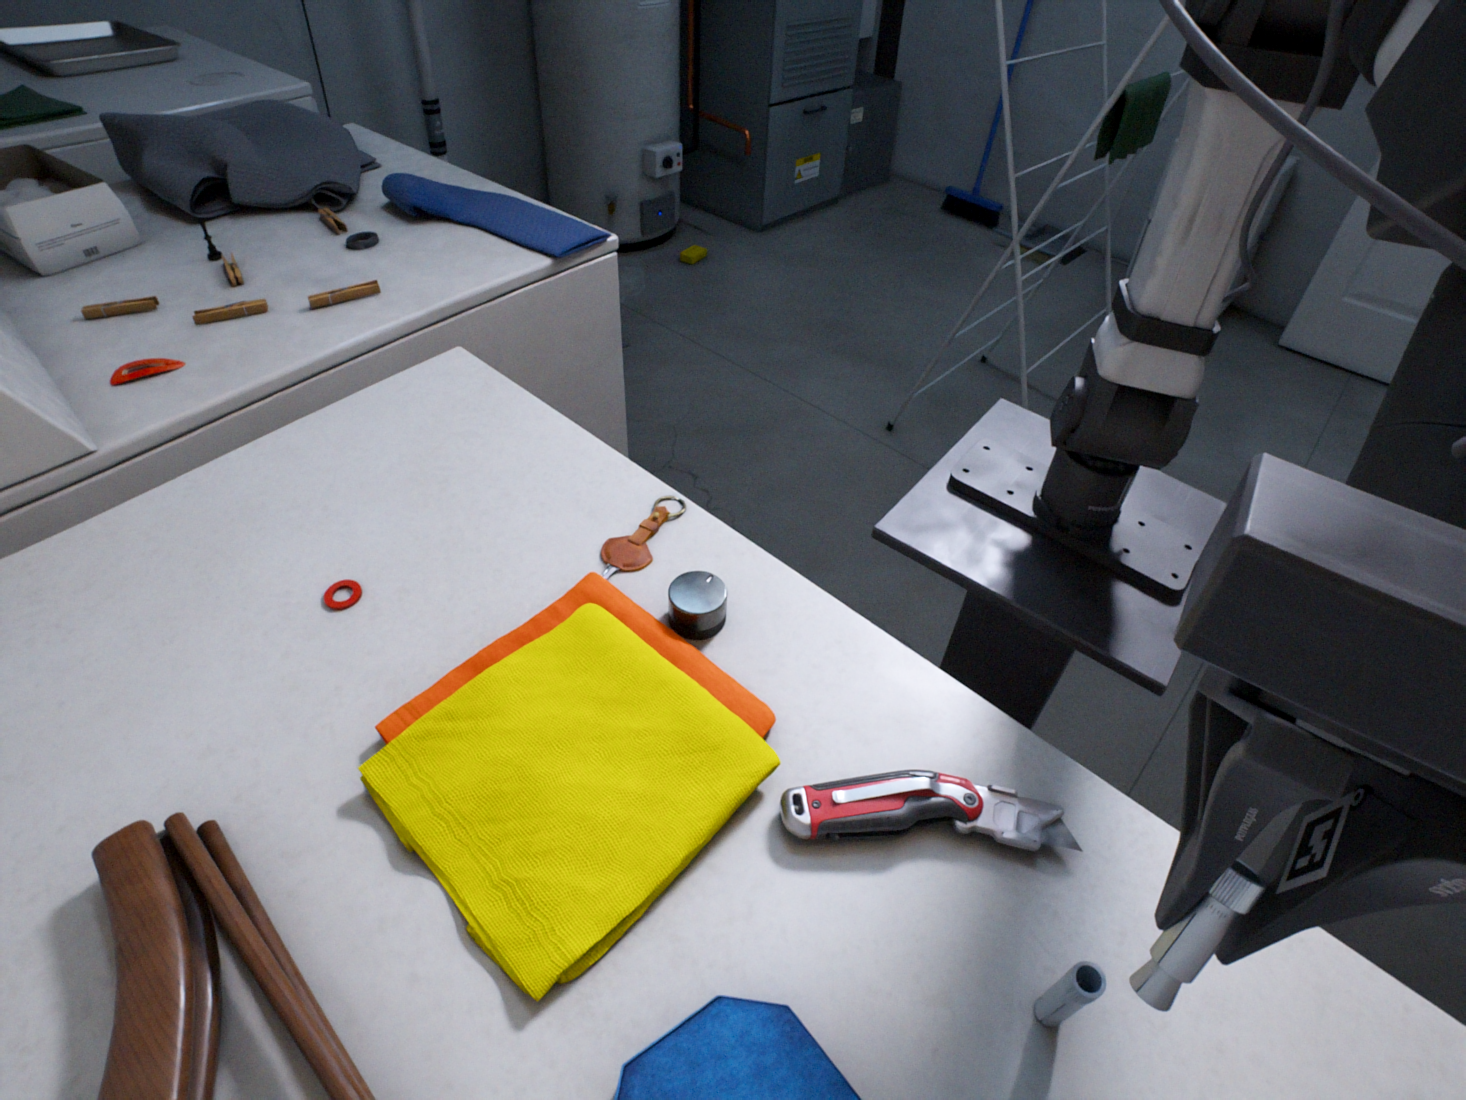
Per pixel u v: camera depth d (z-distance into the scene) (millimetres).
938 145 3502
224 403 657
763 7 2565
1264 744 155
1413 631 102
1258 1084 338
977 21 3077
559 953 359
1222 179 391
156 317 748
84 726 441
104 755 429
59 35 1334
